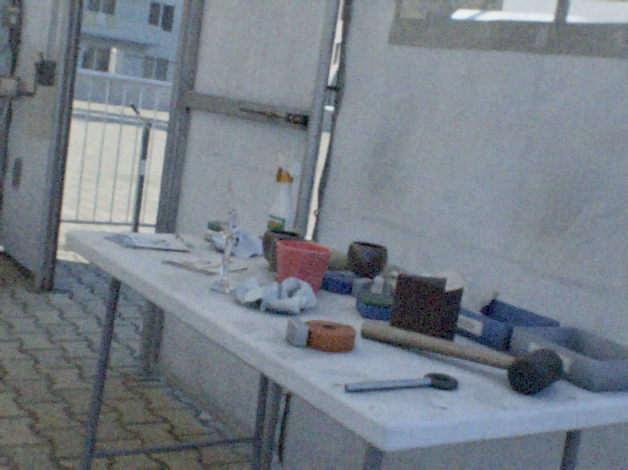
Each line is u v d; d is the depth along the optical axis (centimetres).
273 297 163.6
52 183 437.2
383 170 234.8
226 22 304.9
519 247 196.1
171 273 178.6
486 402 125.7
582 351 159.4
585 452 179.6
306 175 252.3
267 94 281.5
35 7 477.8
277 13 278.3
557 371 135.0
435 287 149.1
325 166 255.4
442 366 140.7
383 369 134.2
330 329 144.1
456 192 210.2
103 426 288.3
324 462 250.7
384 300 168.0
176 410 312.1
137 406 310.3
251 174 287.7
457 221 210.0
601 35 180.2
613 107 177.6
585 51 182.5
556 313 186.4
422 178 222.6
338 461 246.6
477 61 206.3
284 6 275.0
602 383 139.2
